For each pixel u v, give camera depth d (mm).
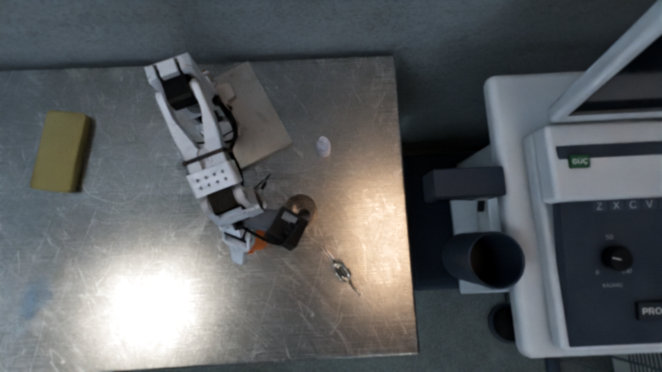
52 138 645
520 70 825
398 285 627
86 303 619
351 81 688
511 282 515
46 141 645
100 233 638
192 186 404
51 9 544
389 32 645
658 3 356
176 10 558
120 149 663
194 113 496
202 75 449
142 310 618
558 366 561
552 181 532
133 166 658
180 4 544
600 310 528
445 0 566
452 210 997
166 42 642
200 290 624
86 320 614
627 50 395
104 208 645
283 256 634
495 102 623
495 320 1355
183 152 410
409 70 795
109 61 696
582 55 771
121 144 664
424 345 1368
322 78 688
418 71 802
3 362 603
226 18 582
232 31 618
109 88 682
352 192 653
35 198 647
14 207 644
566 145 536
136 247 635
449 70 805
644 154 534
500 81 626
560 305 538
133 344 609
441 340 1372
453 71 811
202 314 617
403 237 641
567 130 539
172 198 649
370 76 689
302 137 669
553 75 630
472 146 1490
